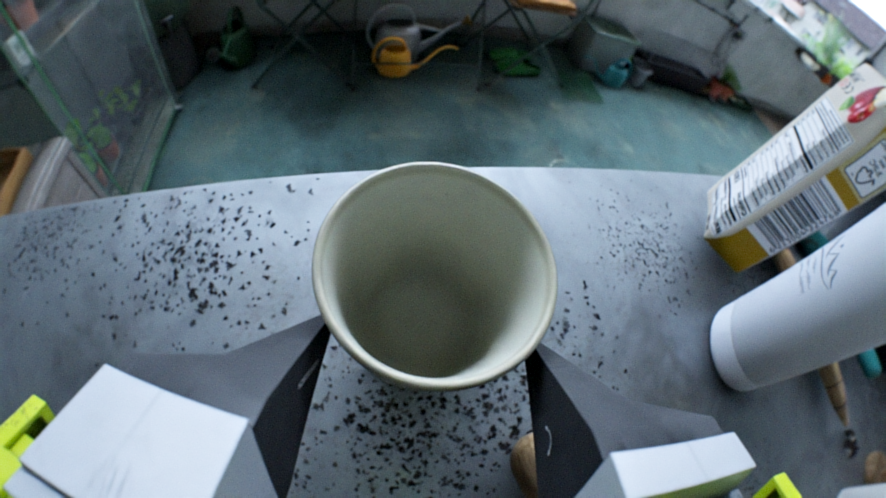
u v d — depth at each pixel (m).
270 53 1.589
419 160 1.372
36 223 0.158
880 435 0.190
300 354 0.080
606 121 1.766
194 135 1.252
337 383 0.166
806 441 0.181
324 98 1.466
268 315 0.176
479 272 0.155
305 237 0.202
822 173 0.141
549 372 0.093
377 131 1.412
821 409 0.199
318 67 1.573
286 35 1.693
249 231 0.197
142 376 0.052
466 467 0.156
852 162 0.121
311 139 1.336
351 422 0.158
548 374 0.093
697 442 0.056
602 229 0.247
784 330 0.145
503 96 1.681
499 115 1.598
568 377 0.089
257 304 0.177
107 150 0.901
